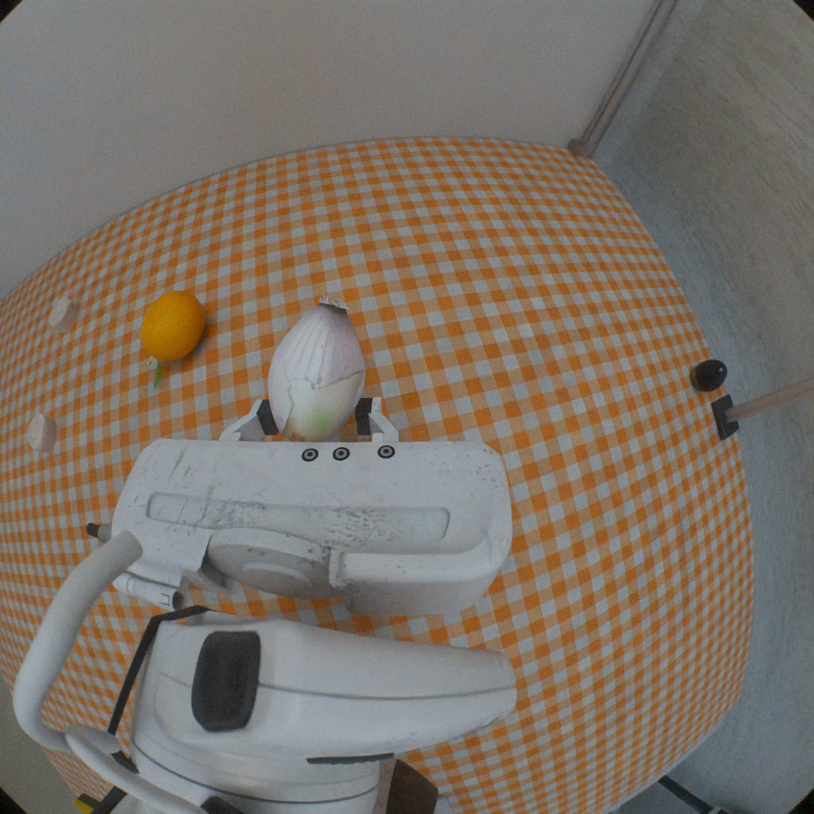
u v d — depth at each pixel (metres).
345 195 0.378
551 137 0.454
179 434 0.282
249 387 0.302
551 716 0.232
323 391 0.163
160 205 0.360
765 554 0.372
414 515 0.127
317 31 0.211
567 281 0.371
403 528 0.123
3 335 0.277
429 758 0.212
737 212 0.329
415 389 0.316
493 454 0.147
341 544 0.114
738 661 0.241
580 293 0.368
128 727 0.164
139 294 0.318
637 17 0.150
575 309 0.360
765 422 0.392
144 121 0.231
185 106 0.246
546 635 0.261
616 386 0.339
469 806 0.184
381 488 0.135
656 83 0.322
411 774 0.091
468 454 0.149
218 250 0.341
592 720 0.228
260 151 0.379
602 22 0.185
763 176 0.231
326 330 0.163
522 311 0.351
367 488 0.135
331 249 0.351
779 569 0.322
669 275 0.408
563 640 0.260
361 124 0.387
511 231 0.384
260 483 0.135
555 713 0.233
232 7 0.133
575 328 0.353
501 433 0.312
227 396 0.297
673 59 0.238
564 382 0.333
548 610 0.269
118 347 0.298
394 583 0.097
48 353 0.283
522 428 0.315
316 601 0.257
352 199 0.376
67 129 0.154
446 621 0.261
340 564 0.104
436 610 0.122
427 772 0.204
